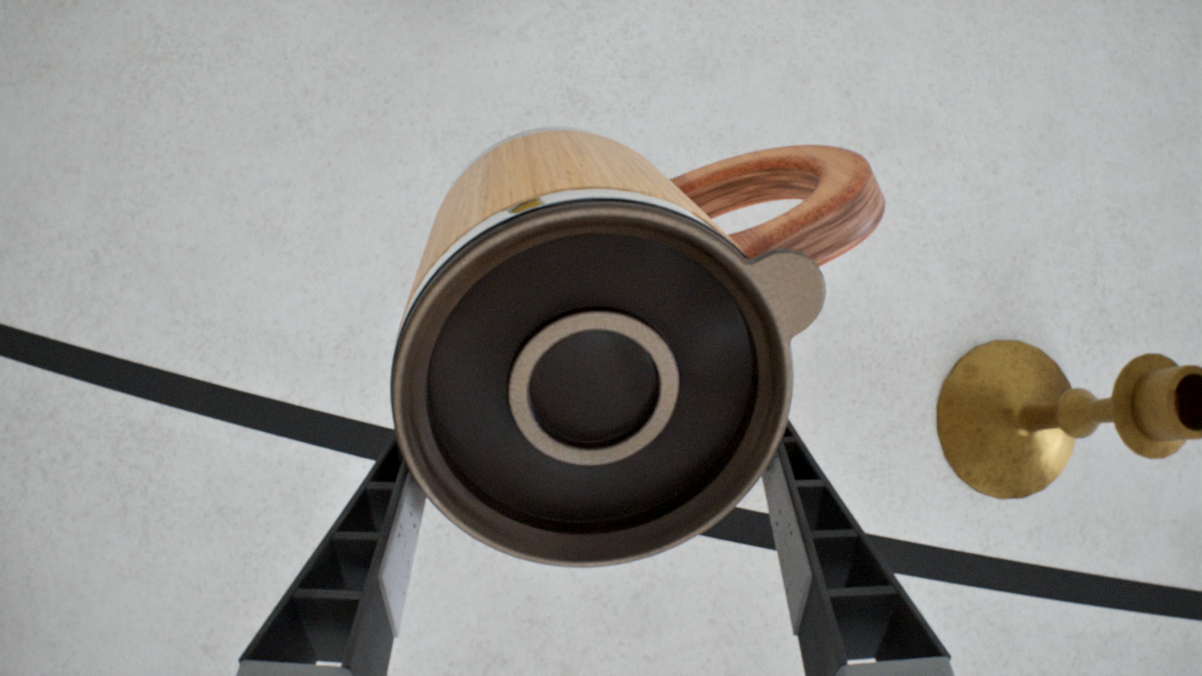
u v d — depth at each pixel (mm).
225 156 467
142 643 425
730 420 181
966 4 503
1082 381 470
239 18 480
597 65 484
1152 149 495
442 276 151
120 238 457
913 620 137
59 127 465
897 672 126
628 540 182
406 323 156
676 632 440
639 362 173
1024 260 479
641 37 488
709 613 442
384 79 477
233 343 451
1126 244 484
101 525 433
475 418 173
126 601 428
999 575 451
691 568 445
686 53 488
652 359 170
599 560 180
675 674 437
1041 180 487
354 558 157
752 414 176
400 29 482
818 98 487
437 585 438
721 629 441
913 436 461
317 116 472
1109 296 479
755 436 177
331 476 444
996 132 490
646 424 176
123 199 460
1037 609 449
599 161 189
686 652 439
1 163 460
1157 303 480
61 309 449
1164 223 488
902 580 449
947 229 479
